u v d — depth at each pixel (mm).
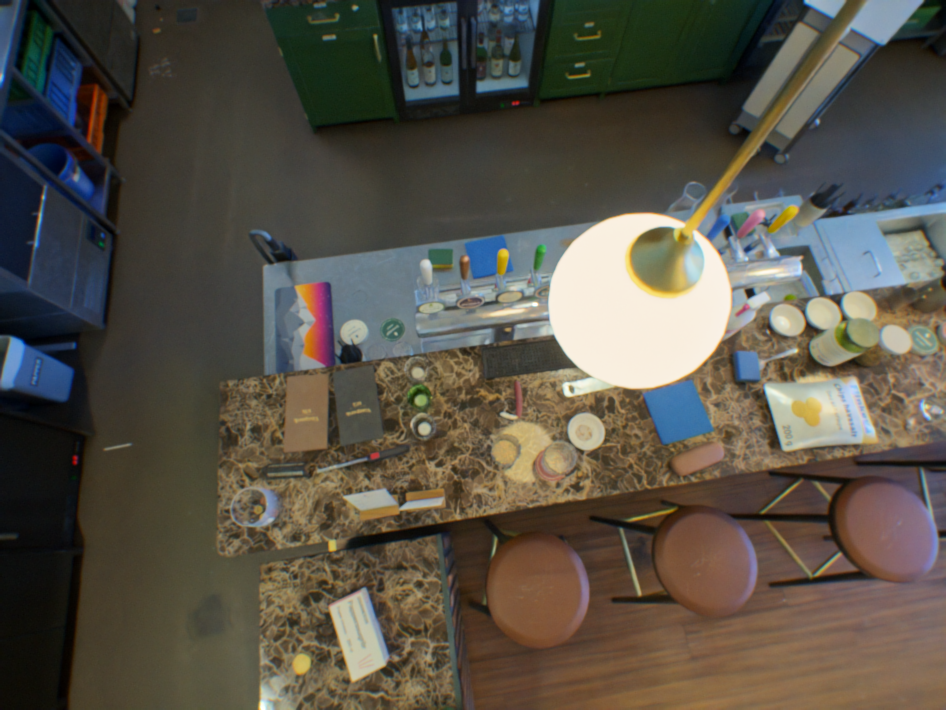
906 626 2347
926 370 1564
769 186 3207
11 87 2557
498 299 1415
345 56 2830
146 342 2831
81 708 2230
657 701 2243
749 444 1483
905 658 2302
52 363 2619
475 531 2488
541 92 3279
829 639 2328
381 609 1553
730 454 1473
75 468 2538
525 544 1770
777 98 397
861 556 1762
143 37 3644
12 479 2154
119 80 3277
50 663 2155
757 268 1499
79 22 2951
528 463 1463
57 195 2598
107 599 2381
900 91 3484
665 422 1494
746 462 1465
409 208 3144
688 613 2365
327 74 2920
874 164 3269
